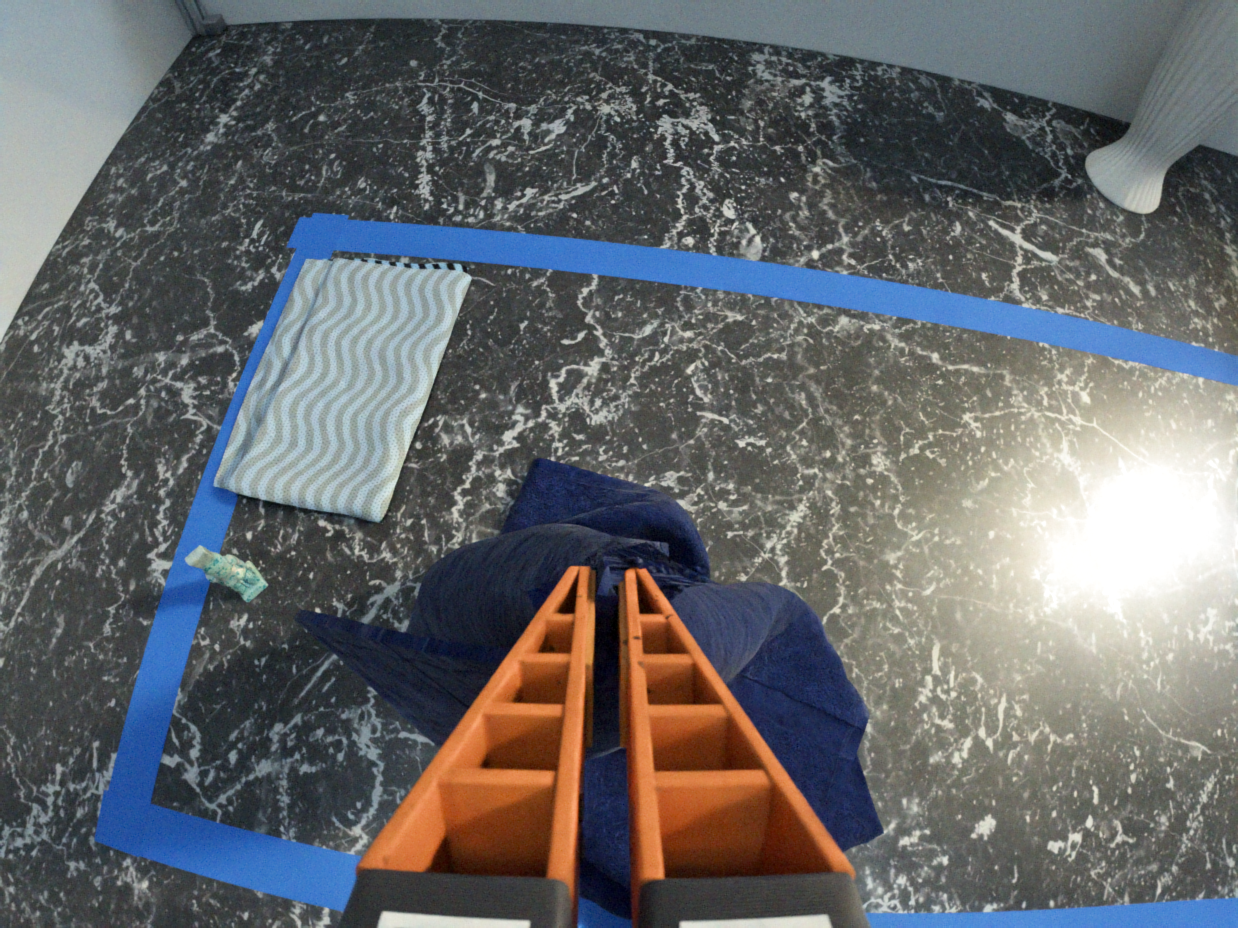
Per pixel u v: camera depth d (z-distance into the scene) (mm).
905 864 355
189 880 343
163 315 494
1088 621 409
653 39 626
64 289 506
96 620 401
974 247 528
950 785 372
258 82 605
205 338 485
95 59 519
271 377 465
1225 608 411
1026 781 371
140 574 414
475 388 469
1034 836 359
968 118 595
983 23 557
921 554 427
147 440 452
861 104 595
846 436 459
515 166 552
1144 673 395
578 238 522
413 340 470
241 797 364
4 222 466
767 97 593
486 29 632
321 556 422
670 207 536
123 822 353
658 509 394
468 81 598
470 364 476
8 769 360
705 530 432
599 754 235
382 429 441
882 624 409
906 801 369
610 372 475
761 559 425
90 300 501
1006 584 419
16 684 381
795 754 369
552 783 67
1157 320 507
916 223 536
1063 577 421
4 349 483
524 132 569
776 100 592
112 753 369
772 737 374
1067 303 510
